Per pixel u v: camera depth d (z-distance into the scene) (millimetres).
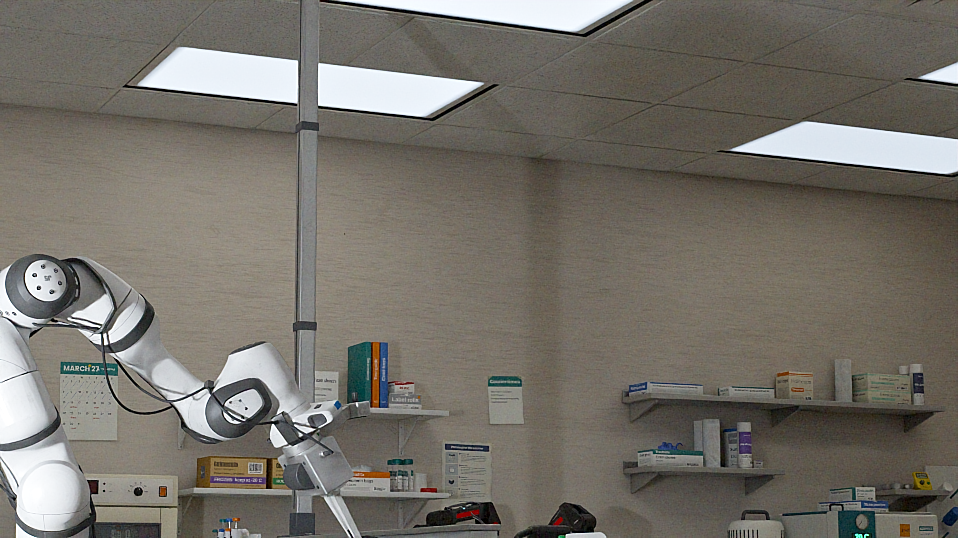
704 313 8025
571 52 6239
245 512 7059
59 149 6965
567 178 7843
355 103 6943
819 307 8276
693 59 6324
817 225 8335
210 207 7176
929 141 7549
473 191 7652
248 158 7269
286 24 5924
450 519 7088
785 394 8018
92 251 6961
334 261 7355
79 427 6843
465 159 7658
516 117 7103
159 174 7111
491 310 7607
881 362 8371
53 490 2872
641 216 7965
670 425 7876
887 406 8062
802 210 8313
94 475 6332
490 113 7043
